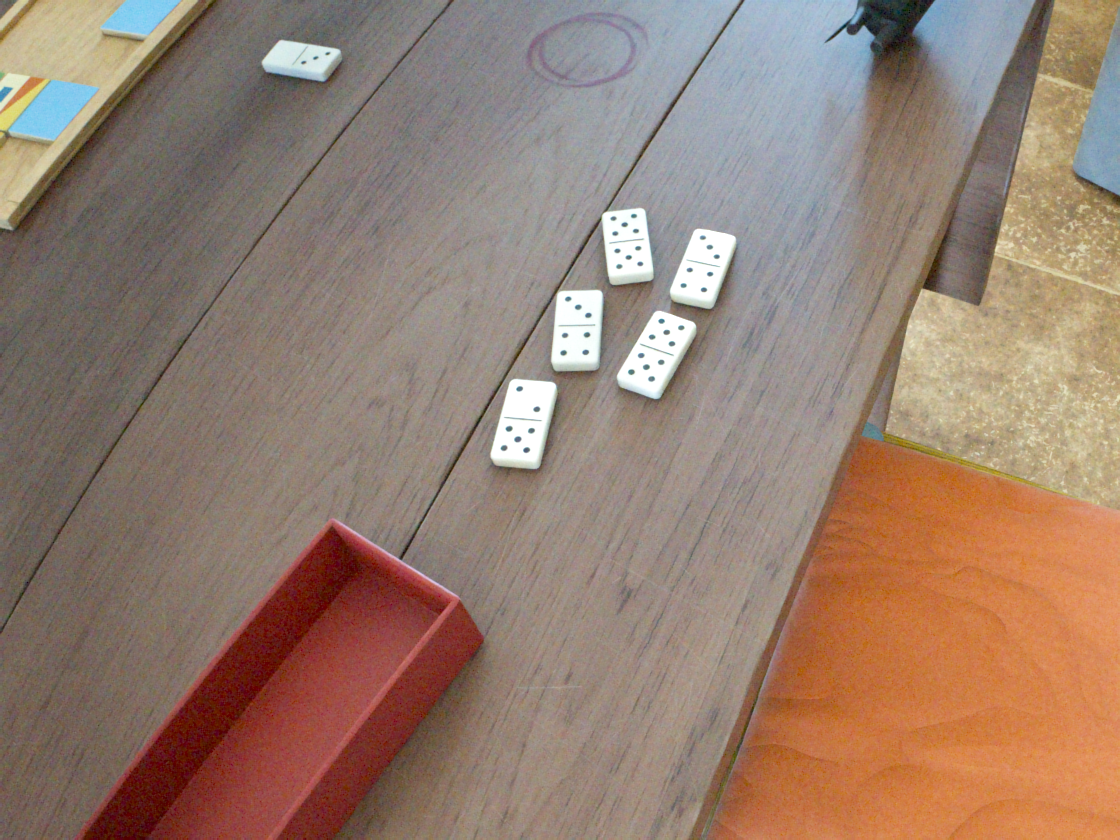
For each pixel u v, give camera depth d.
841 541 0.837
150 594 0.496
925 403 1.483
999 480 0.878
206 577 0.503
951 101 0.676
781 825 0.749
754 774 0.762
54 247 0.569
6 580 0.489
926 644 0.809
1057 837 0.764
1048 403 1.505
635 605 0.522
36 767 0.457
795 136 0.650
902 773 0.770
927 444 1.458
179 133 0.610
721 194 0.626
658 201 0.620
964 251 1.109
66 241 0.571
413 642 0.500
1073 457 1.475
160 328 0.554
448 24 0.664
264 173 0.603
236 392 0.544
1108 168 1.622
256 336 0.558
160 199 0.589
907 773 0.770
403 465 0.537
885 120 0.664
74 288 0.559
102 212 0.582
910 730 0.783
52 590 0.491
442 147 0.621
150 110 0.616
